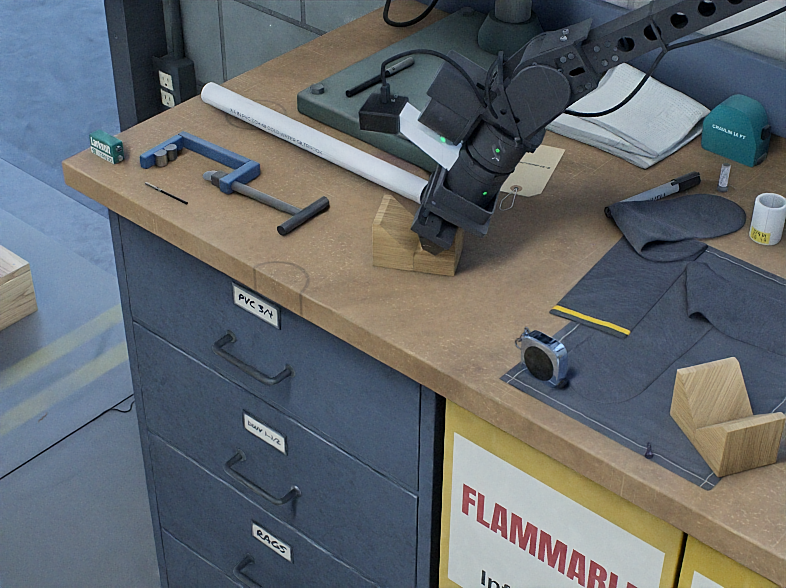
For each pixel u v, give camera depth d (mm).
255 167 1616
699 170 1645
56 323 2934
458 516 1507
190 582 2076
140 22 2464
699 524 1197
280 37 2309
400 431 1524
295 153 1671
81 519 2473
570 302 1427
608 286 1449
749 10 1688
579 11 1830
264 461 1758
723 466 1214
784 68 1664
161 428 1908
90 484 2544
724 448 1200
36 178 3408
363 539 1682
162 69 2503
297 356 1595
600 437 1265
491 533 1480
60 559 2395
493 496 1447
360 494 1640
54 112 3674
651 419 1284
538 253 1503
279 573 1870
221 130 1715
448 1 1980
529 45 1332
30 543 2425
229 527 1907
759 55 1691
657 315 1409
